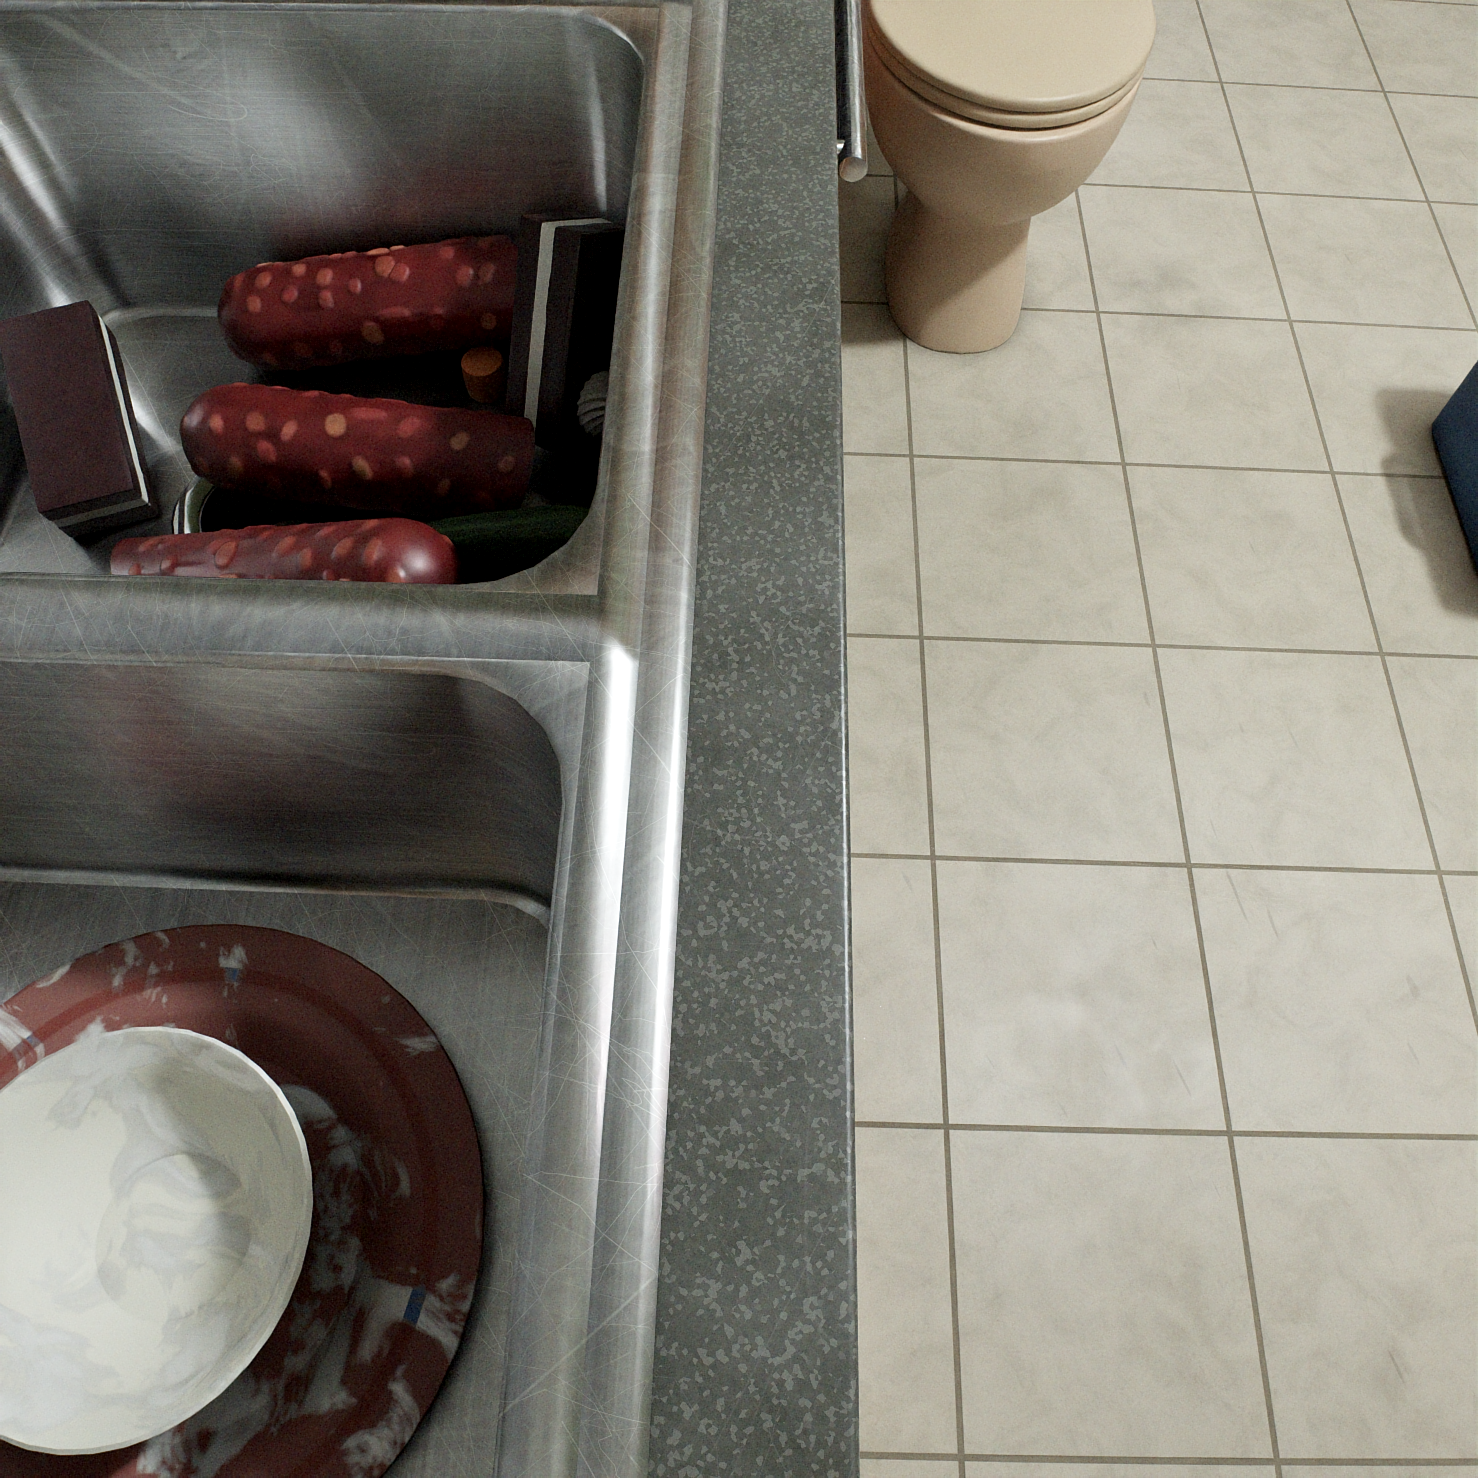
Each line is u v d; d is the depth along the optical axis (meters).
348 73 0.600
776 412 0.451
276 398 0.623
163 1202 0.480
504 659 0.395
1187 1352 1.106
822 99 0.544
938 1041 1.244
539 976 0.539
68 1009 0.509
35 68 0.599
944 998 1.265
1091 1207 1.167
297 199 0.666
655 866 0.359
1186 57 2.070
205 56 0.593
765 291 0.483
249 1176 0.481
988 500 1.585
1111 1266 1.142
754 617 0.407
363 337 0.670
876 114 1.456
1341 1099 1.220
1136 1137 1.200
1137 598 1.514
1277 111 2.001
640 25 0.566
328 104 0.615
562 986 0.343
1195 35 2.103
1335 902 1.323
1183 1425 1.077
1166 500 1.591
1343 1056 1.241
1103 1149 1.194
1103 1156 1.191
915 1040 1.244
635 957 0.346
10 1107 0.450
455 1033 0.526
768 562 0.418
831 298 0.481
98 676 0.403
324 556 0.517
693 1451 0.290
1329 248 1.838
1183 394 1.683
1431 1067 1.236
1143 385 1.690
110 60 0.595
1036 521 1.570
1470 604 1.519
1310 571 1.539
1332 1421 1.079
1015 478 1.604
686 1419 0.294
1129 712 1.435
